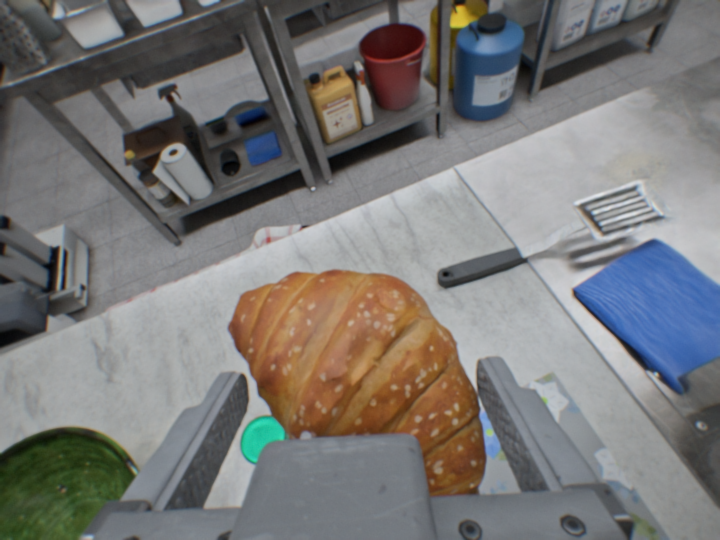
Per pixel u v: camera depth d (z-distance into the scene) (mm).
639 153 633
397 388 148
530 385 476
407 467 68
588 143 660
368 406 146
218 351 562
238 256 690
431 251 596
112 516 88
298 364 154
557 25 1793
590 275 539
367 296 162
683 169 605
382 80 1703
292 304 165
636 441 432
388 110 1854
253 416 508
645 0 1865
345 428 147
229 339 570
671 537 387
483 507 84
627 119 674
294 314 162
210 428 136
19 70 1128
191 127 1891
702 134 634
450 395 158
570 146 662
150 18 1159
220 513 87
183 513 88
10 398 572
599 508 82
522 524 80
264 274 619
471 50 1735
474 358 504
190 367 556
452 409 155
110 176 1474
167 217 1718
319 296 164
